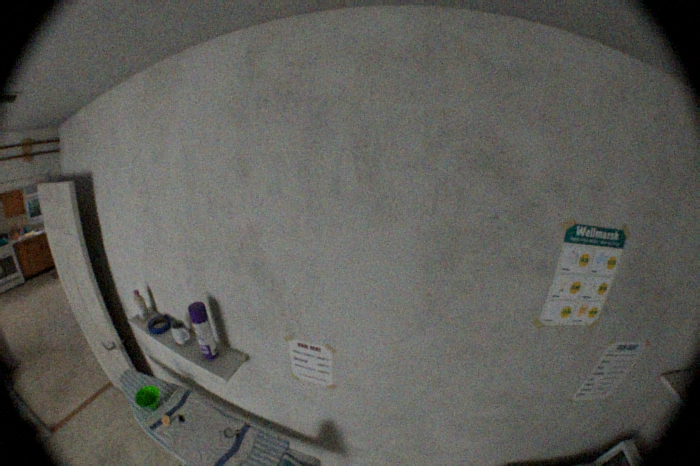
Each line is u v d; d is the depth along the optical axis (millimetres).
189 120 629
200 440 795
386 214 558
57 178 1087
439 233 537
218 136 616
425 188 518
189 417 896
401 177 525
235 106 577
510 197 470
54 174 1055
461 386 645
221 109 590
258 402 975
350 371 735
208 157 645
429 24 403
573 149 394
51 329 1807
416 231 550
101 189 903
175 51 555
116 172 818
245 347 849
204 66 564
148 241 855
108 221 949
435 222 533
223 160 634
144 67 607
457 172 489
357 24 441
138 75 640
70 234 890
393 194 541
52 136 967
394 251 578
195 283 823
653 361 416
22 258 2351
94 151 853
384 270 599
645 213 357
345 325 681
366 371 717
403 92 469
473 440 713
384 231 571
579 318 484
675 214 316
